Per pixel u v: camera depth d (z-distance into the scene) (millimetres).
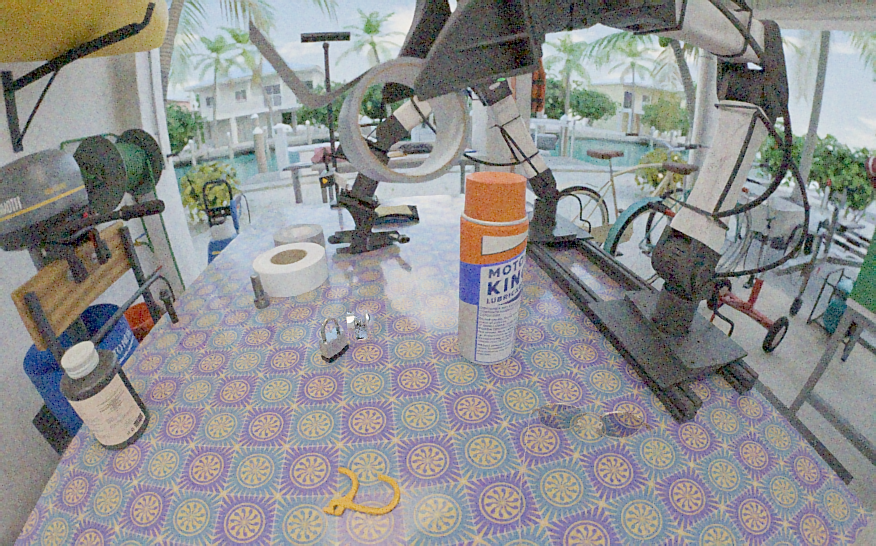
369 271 715
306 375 432
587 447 320
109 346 820
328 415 372
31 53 471
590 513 252
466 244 390
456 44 171
